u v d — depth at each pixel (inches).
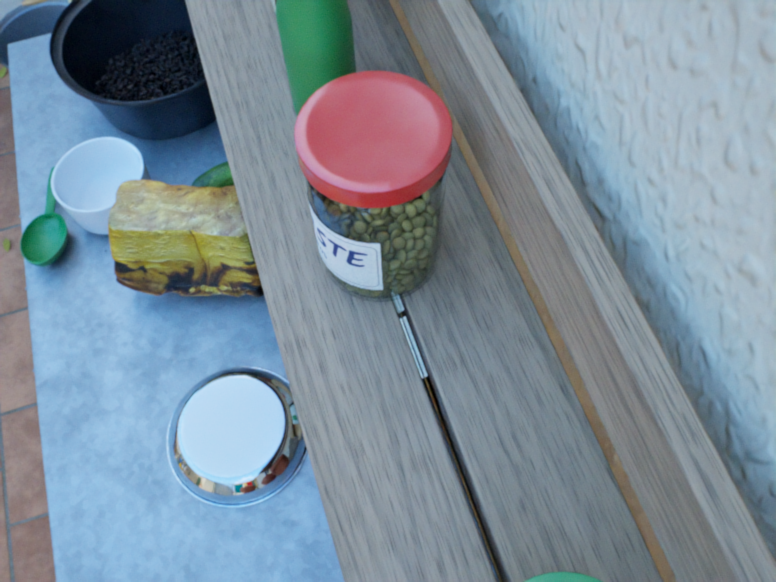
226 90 25.82
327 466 19.31
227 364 36.97
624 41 14.27
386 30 27.07
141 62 46.55
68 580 32.10
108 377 36.77
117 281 37.23
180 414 34.36
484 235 22.64
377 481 19.09
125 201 34.67
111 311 38.58
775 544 14.07
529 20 18.31
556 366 20.51
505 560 18.06
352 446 19.55
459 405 20.03
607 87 15.48
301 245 22.63
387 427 19.78
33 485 68.13
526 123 16.63
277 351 37.25
